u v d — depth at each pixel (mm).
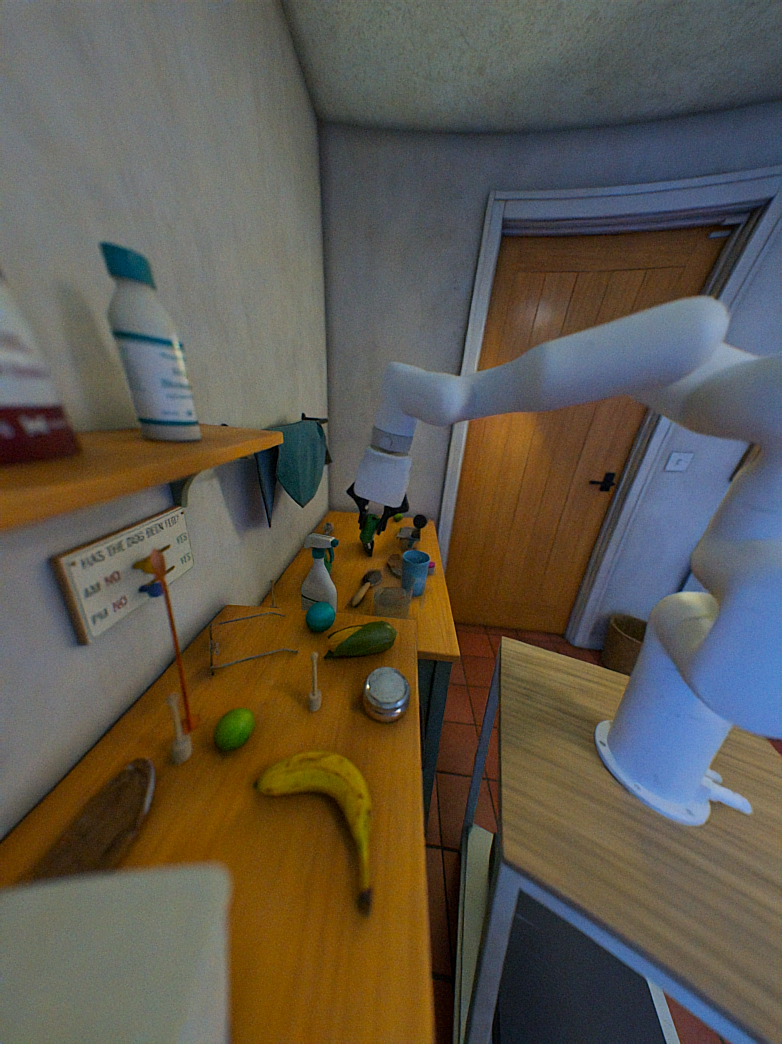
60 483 239
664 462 1588
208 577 697
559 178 1256
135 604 504
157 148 539
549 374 406
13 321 270
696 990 394
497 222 1283
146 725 509
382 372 1499
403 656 652
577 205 1263
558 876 434
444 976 921
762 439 357
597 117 1183
